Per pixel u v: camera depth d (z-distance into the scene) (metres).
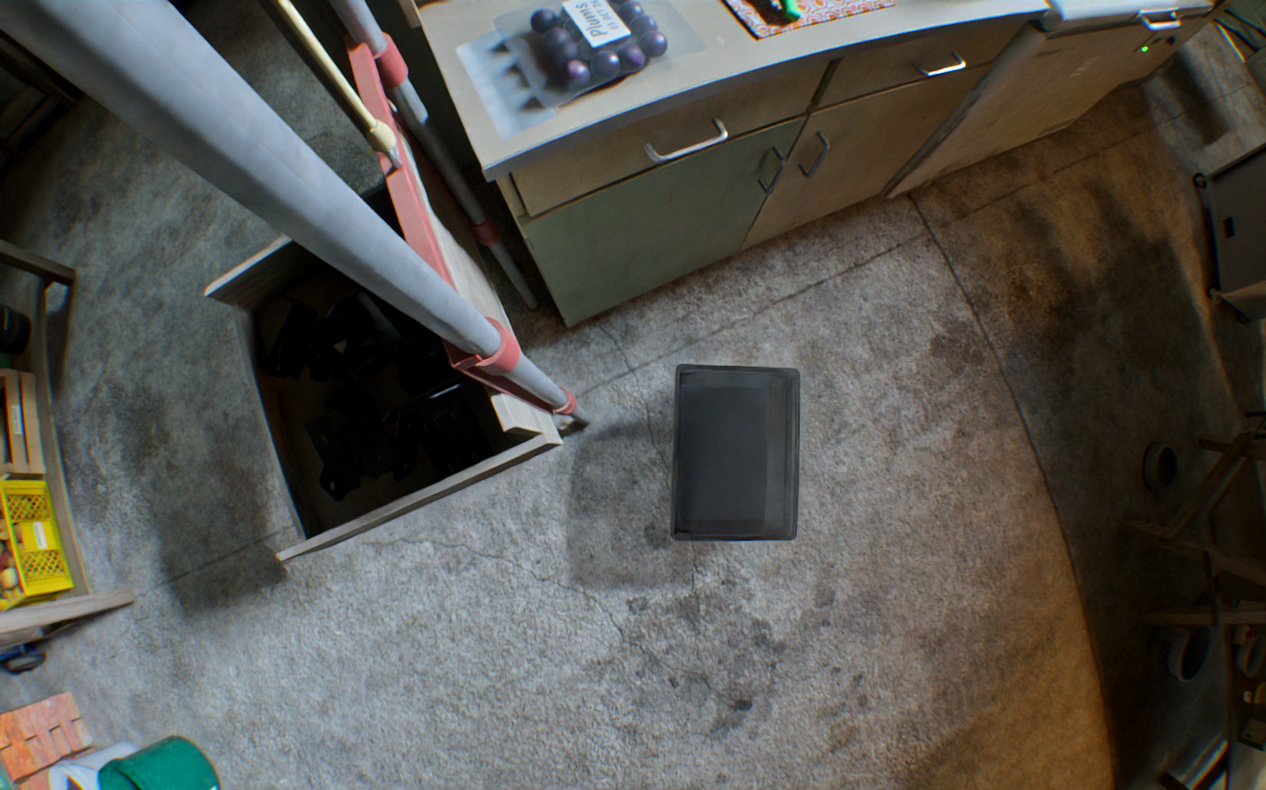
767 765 1.183
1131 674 1.167
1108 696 1.160
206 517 1.298
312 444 0.796
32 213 1.507
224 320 1.394
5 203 1.532
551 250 0.819
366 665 1.236
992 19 0.575
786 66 0.558
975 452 1.311
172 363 1.375
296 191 0.131
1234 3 1.472
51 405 1.218
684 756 1.193
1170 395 1.324
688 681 1.230
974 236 1.413
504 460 0.663
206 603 1.255
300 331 0.774
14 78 1.196
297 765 1.174
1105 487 1.282
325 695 1.218
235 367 1.370
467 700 1.223
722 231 1.101
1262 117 1.580
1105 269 1.398
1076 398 1.330
